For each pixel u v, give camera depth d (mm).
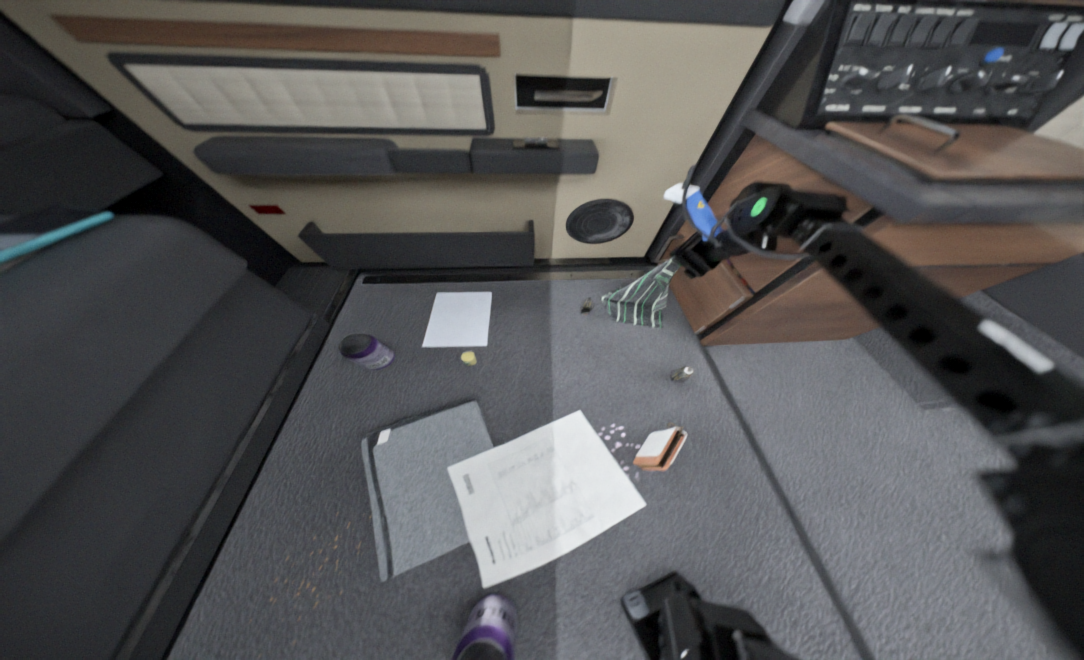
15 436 243
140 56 405
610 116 518
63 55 400
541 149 504
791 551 458
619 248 859
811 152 410
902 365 654
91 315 290
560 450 543
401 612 399
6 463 238
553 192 660
